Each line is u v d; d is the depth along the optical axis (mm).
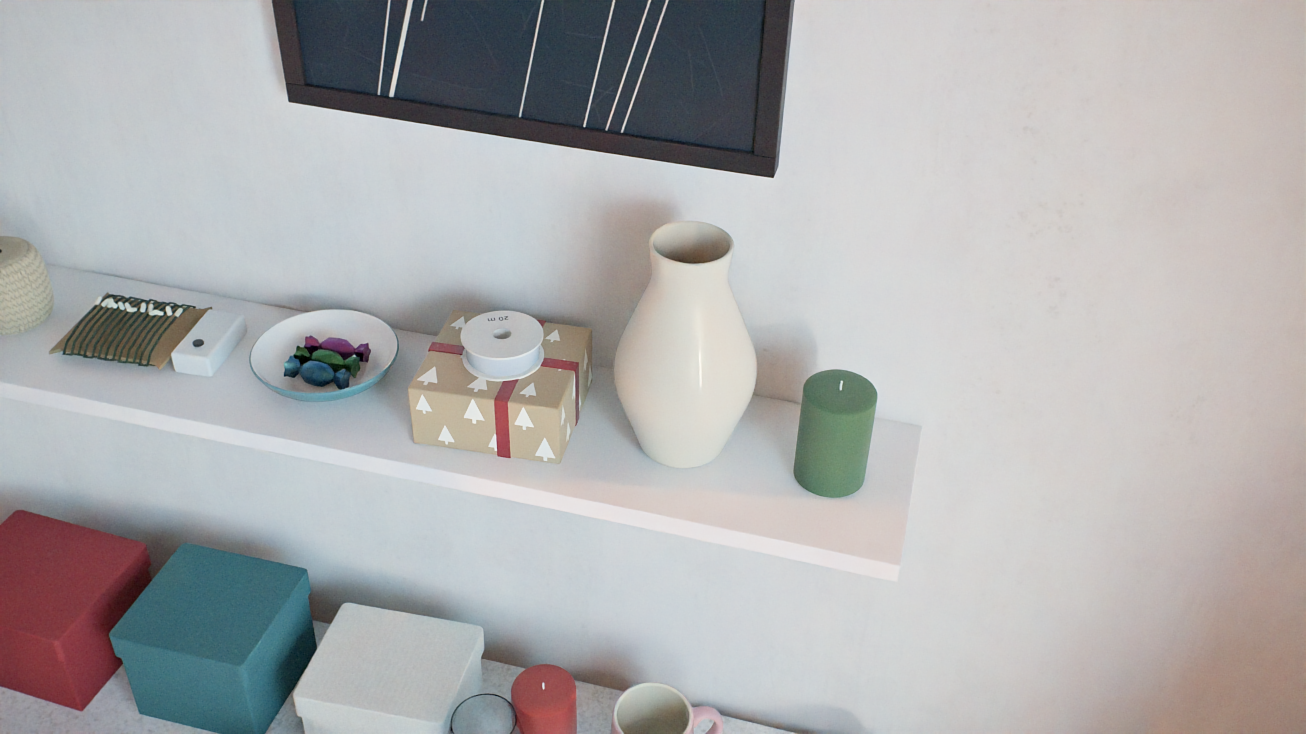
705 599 1345
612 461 1092
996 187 996
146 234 1255
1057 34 919
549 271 1153
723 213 1072
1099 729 1301
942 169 999
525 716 1318
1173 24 895
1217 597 1167
